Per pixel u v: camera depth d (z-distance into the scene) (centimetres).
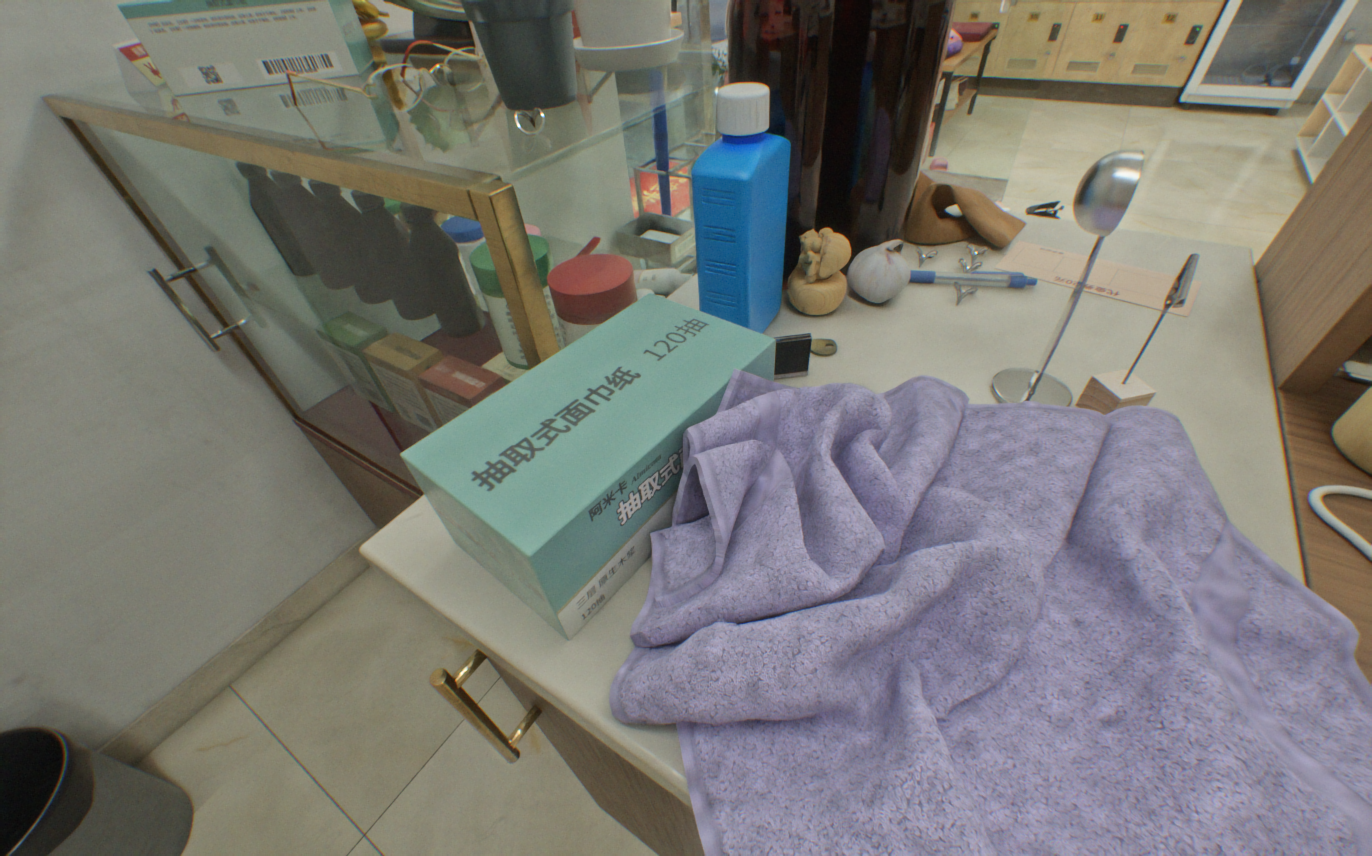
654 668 22.8
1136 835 17.3
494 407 28.4
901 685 22.3
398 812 91.2
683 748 22.7
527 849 86.4
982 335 43.1
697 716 21.2
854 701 21.8
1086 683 22.9
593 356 31.2
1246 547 27.8
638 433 26.3
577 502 23.4
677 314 34.0
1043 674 23.5
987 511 24.2
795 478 29.6
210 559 98.6
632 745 23.3
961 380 39.3
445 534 32.0
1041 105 361.3
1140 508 26.2
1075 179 267.9
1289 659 23.8
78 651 86.9
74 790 74.0
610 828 87.8
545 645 26.7
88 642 87.6
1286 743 20.9
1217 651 24.1
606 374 29.9
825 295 44.4
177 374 85.6
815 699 20.6
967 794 18.2
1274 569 26.7
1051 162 286.2
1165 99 339.1
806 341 39.0
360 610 119.1
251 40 55.2
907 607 21.0
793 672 20.3
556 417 27.5
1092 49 339.4
